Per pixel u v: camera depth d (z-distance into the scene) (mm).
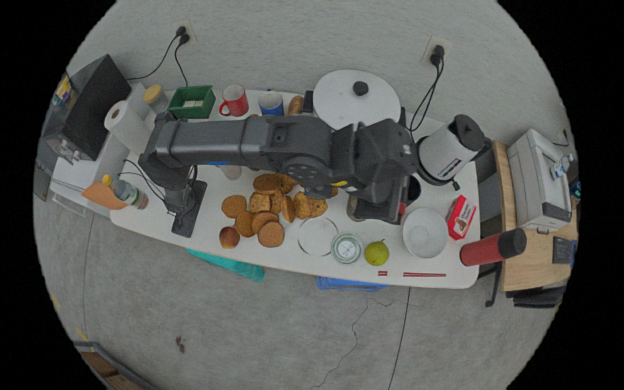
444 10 396
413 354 1197
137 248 1411
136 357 1147
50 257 1321
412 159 270
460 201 668
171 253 1407
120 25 472
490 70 516
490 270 1239
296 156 259
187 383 1123
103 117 643
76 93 467
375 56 636
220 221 706
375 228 696
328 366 1197
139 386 959
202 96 837
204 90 803
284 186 715
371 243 634
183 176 373
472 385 1044
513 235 420
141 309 1277
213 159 296
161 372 1132
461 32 441
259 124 274
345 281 931
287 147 261
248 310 1307
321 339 1253
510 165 763
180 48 667
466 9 353
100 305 1252
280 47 664
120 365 1033
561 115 428
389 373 1164
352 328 1270
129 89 747
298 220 706
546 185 531
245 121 280
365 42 593
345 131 287
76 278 1298
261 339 1252
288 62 724
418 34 511
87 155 603
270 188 664
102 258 1376
